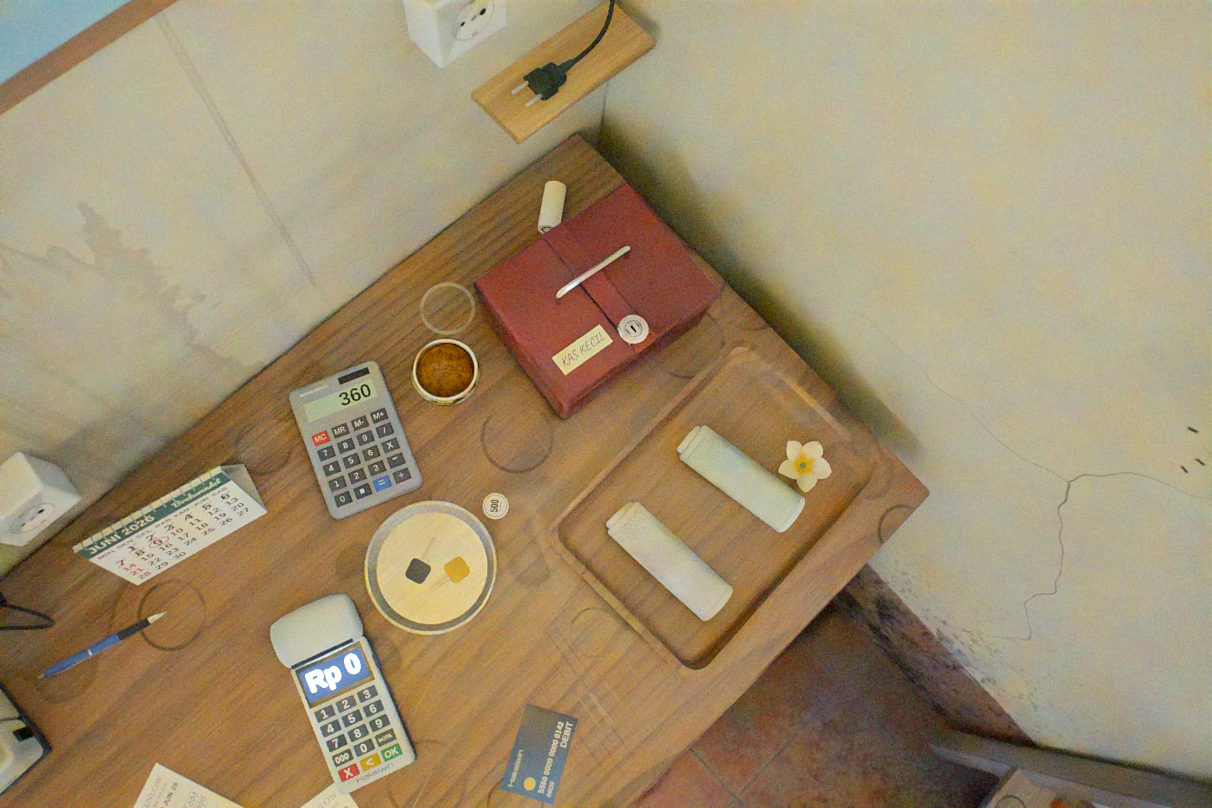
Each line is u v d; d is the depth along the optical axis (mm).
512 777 799
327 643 770
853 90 677
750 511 879
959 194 661
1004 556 988
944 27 564
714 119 861
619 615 853
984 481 915
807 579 880
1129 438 687
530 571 857
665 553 832
